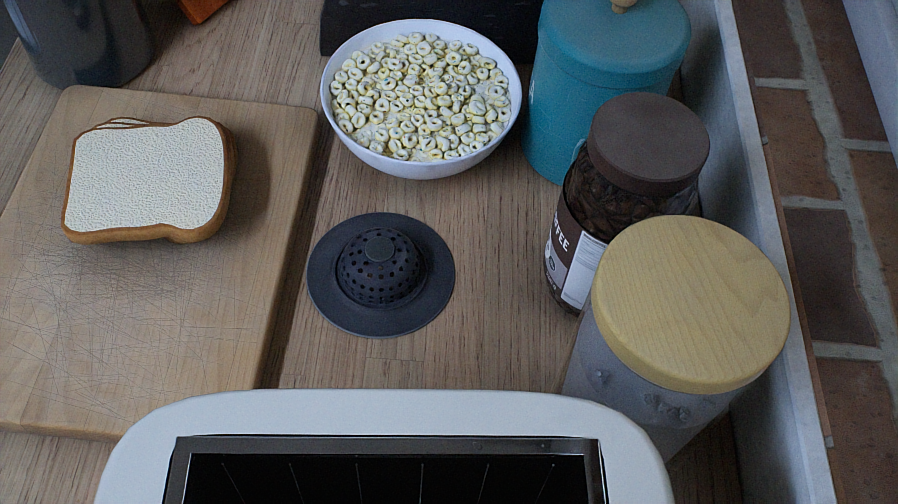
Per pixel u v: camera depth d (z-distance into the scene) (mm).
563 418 356
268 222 612
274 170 640
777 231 544
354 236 608
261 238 604
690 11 743
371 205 652
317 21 770
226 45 746
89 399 528
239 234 605
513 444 348
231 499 395
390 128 630
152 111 668
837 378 485
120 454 339
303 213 645
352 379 568
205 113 670
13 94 701
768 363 389
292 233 613
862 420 470
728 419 564
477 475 368
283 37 756
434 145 619
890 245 541
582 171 500
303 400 356
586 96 581
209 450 340
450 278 615
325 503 403
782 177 570
